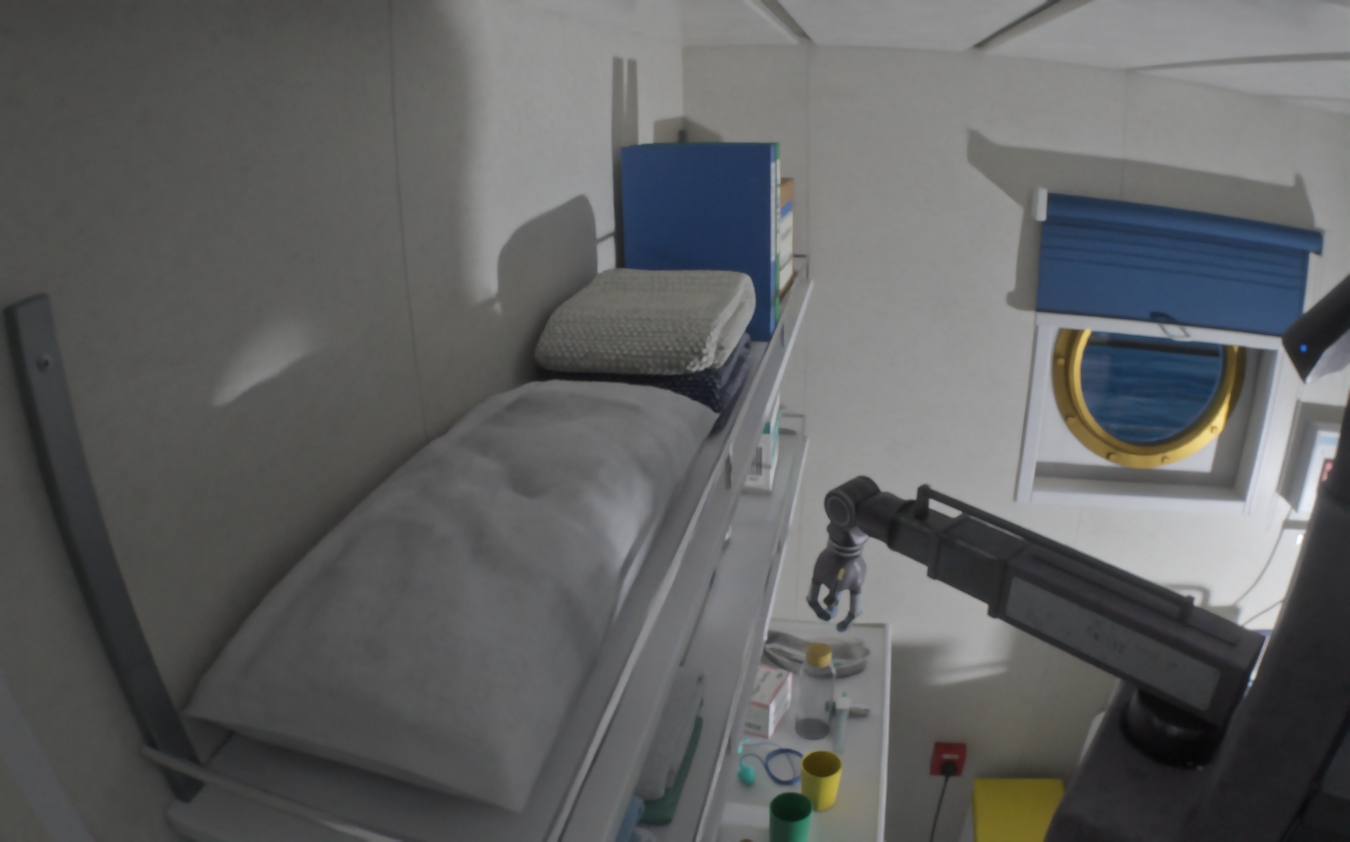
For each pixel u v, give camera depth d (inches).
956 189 58.26
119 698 13.61
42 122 10.64
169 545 15.43
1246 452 62.85
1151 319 57.67
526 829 15.33
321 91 19.23
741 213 44.19
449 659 14.92
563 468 21.44
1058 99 53.84
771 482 58.18
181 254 15.18
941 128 56.71
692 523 23.42
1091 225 56.29
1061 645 38.20
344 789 15.97
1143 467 66.35
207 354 16.43
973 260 60.06
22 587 11.21
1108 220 54.69
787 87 57.83
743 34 48.32
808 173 60.11
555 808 15.91
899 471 67.90
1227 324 56.24
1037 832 68.16
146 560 14.69
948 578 43.79
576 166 39.15
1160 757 33.38
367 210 22.36
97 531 12.78
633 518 21.77
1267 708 24.25
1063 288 58.43
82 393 12.74
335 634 15.39
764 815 53.46
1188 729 32.42
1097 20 28.82
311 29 18.21
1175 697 33.21
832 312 63.94
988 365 62.94
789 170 60.30
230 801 15.13
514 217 32.71
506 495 20.04
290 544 19.96
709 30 45.58
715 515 27.89
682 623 22.19
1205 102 50.93
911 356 63.99
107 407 13.46
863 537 50.75
